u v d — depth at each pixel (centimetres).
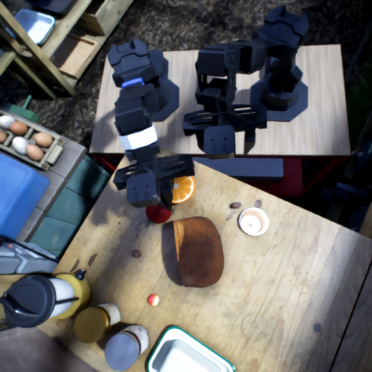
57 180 84.3
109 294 73.0
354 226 136.6
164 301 70.8
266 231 72.4
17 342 67.7
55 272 76.4
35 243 87.3
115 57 65.8
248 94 104.5
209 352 64.9
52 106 203.6
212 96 42.6
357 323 64.1
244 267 70.6
